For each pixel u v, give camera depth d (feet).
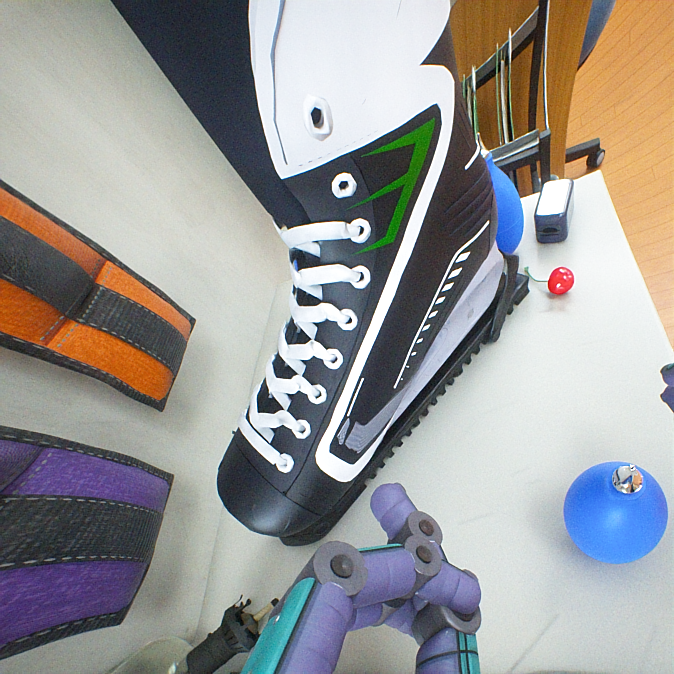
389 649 0.869
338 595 0.210
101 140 1.165
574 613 0.763
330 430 0.719
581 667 0.717
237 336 1.478
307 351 0.680
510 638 0.787
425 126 0.533
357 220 0.571
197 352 1.277
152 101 1.352
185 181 1.353
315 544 1.068
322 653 0.182
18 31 1.138
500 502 0.921
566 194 1.150
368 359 0.705
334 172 0.501
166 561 1.050
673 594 0.713
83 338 0.833
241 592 1.092
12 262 0.776
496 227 0.807
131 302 0.916
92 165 1.119
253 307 1.594
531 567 0.833
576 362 1.009
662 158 4.645
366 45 0.442
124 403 1.010
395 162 0.535
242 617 0.931
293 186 0.507
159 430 1.097
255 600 1.062
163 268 1.193
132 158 1.216
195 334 1.279
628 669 0.691
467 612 0.281
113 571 0.799
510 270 1.015
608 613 0.739
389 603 0.289
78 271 0.848
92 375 0.836
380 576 0.241
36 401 0.876
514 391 1.041
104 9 1.347
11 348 0.768
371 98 0.464
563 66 3.195
